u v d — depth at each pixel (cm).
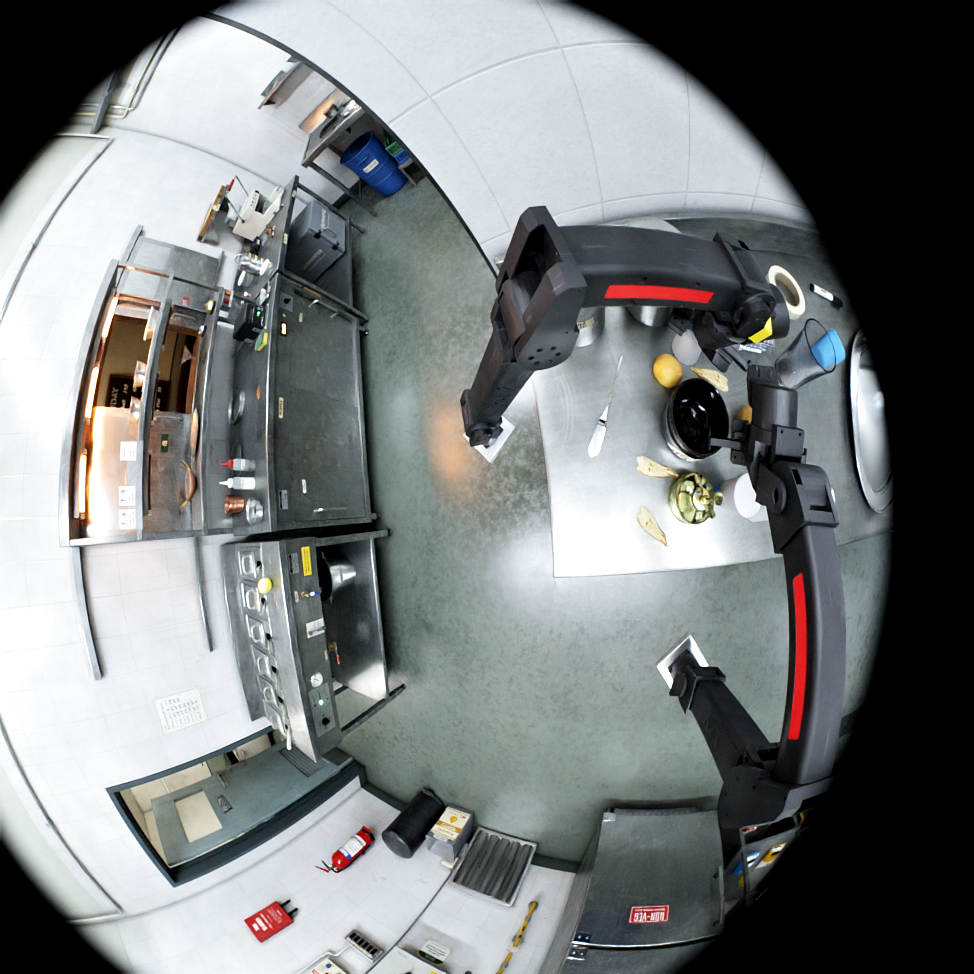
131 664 98.2
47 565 65.6
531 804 126.1
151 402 101.1
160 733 101.3
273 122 98.8
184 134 69.0
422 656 177.6
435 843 144.0
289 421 137.5
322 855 136.9
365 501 179.6
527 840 123.8
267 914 72.6
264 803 164.2
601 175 20.3
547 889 85.1
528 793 128.3
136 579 108.7
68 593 74.6
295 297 142.5
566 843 105.8
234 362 161.7
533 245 17.1
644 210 22.9
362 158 131.5
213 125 76.2
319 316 158.3
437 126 18.8
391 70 10.0
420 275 163.8
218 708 135.1
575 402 47.2
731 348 17.5
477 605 152.7
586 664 114.5
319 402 154.1
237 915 65.5
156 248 97.6
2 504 42.3
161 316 93.5
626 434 41.5
